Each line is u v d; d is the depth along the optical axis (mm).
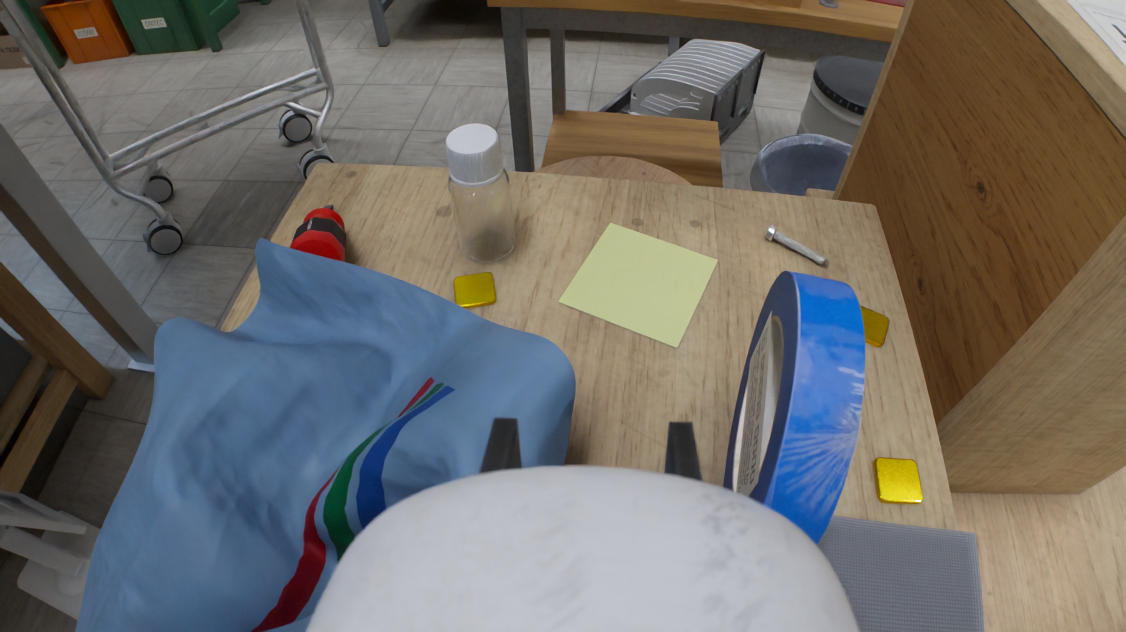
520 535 62
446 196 408
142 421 1275
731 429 295
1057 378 290
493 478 73
